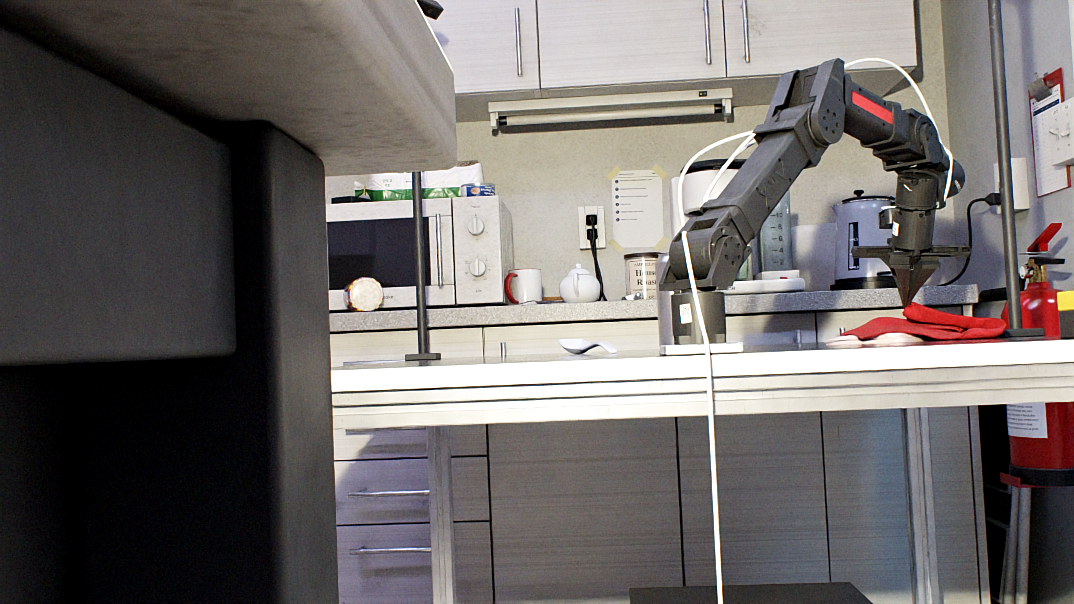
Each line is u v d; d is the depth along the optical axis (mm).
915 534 2008
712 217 1171
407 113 215
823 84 1276
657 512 2193
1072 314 1140
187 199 186
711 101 2607
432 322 2205
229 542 209
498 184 2837
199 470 210
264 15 148
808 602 1635
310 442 231
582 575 2198
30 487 200
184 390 211
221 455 210
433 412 1123
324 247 250
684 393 1116
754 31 2474
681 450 2195
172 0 140
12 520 193
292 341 220
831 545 2164
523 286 2417
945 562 2146
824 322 2186
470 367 1113
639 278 2552
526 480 2216
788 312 2213
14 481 194
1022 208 2271
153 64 170
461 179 2539
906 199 1456
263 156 212
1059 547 2200
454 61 2523
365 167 273
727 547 2179
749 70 2471
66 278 142
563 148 2829
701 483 2189
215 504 209
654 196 2804
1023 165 2275
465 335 2239
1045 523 2264
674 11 2490
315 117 213
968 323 1465
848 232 2309
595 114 2612
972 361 1078
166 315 175
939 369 1090
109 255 155
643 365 1101
